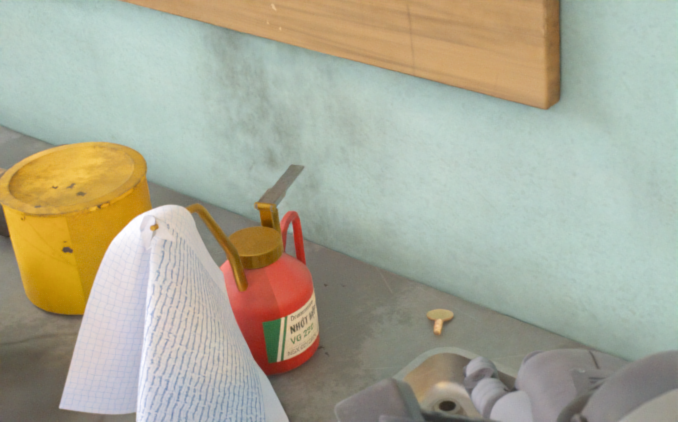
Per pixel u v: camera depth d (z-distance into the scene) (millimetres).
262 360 988
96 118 1311
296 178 1142
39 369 1035
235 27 1074
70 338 1068
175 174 1263
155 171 1283
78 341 890
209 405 868
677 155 864
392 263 1107
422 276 1089
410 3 934
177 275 849
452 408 931
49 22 1290
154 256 838
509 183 976
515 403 585
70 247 1060
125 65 1237
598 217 934
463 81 934
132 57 1223
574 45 880
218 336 880
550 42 874
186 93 1193
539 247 985
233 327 918
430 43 938
